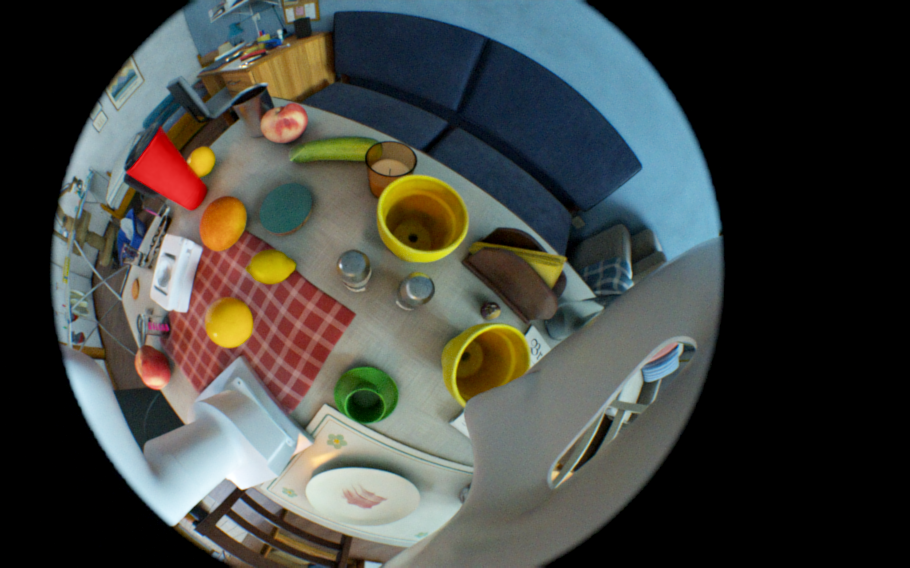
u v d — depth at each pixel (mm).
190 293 272
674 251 313
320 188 328
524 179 742
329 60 807
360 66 730
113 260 799
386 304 292
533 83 414
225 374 234
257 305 279
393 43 540
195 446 92
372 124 762
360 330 282
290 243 304
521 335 196
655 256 376
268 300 282
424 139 754
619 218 613
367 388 225
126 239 859
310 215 316
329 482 207
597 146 417
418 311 292
